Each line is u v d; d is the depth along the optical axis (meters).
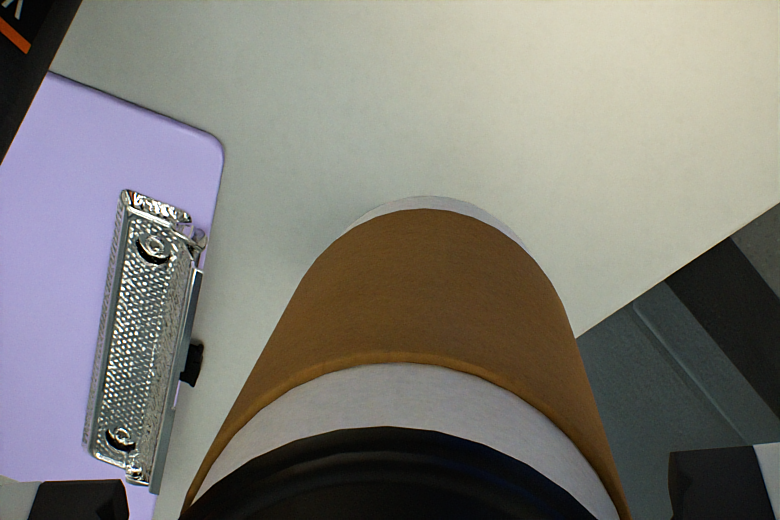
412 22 0.387
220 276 0.448
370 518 0.153
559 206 0.411
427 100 0.399
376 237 0.224
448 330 0.187
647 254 0.415
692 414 1.276
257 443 0.172
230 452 0.178
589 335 1.197
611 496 0.184
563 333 0.216
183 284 0.439
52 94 0.417
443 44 0.389
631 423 1.191
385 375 0.177
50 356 0.476
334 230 0.430
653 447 1.203
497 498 0.157
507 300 0.205
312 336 0.193
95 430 0.486
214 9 0.395
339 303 0.201
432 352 0.180
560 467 0.170
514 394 0.181
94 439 0.489
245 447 0.174
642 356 1.250
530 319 0.205
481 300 0.200
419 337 0.184
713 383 1.328
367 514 0.153
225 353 0.465
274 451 0.162
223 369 0.470
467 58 0.390
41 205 0.441
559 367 0.197
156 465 0.479
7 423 0.498
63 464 0.504
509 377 0.180
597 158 0.400
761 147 0.389
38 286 0.460
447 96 0.397
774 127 0.385
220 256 0.443
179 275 0.439
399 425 0.164
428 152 0.409
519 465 0.160
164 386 0.464
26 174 0.435
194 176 0.424
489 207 0.416
